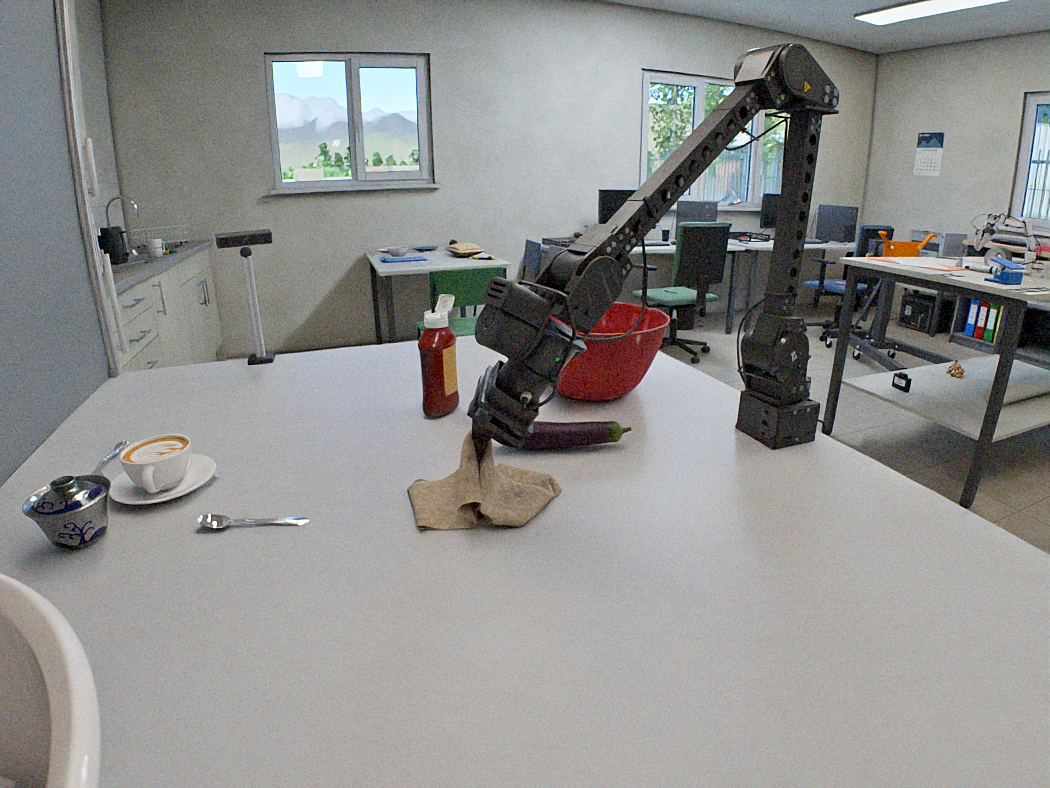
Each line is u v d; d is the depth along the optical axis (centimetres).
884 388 260.5
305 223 410.1
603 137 465.7
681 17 452.1
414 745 39.7
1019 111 410.1
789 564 59.7
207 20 341.3
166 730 39.1
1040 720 37.6
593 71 444.1
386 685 45.0
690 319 488.3
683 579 58.0
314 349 440.9
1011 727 37.5
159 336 257.4
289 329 431.1
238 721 40.6
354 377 121.0
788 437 86.9
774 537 64.6
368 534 66.0
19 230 85.1
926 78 485.7
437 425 96.5
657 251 424.6
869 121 553.7
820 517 68.2
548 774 37.5
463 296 288.9
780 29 478.3
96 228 210.2
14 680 17.3
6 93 79.4
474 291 289.8
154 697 41.9
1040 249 219.3
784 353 80.9
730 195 489.9
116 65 330.1
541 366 63.1
